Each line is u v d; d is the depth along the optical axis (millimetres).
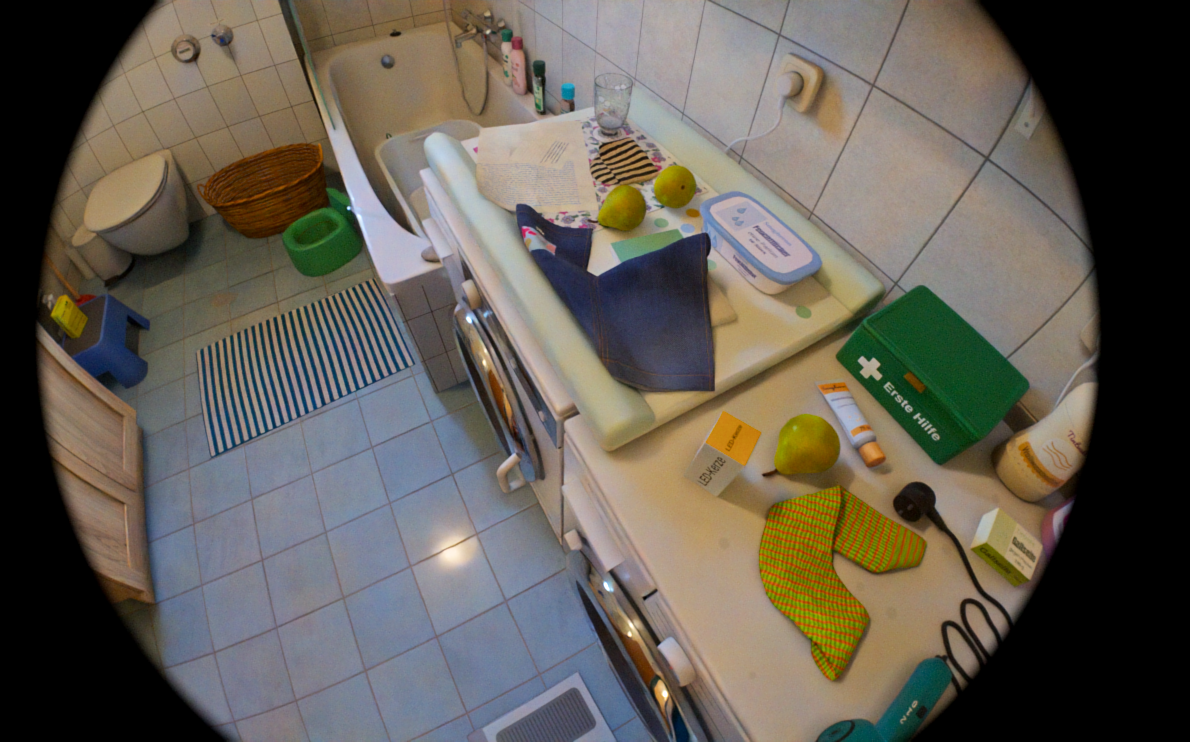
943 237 624
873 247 741
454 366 1494
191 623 1099
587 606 897
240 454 1409
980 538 468
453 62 2112
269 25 1686
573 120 955
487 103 1965
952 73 519
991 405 498
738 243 662
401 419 1498
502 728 992
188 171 1925
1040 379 553
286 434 1456
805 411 588
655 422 552
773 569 465
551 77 1535
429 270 1146
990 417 489
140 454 1373
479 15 1740
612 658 886
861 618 427
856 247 772
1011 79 449
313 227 1928
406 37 2090
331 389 1555
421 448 1440
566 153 873
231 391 1540
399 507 1329
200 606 1130
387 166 1837
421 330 1293
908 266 695
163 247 1730
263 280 1863
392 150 1869
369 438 1459
